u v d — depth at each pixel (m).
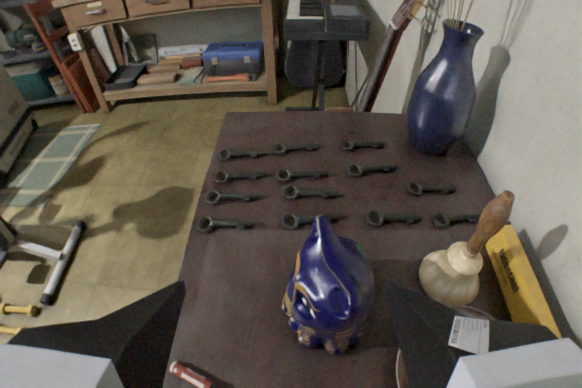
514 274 0.324
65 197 1.558
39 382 0.056
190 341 0.320
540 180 0.351
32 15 1.557
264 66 2.148
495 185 0.462
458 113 0.435
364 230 0.419
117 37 2.114
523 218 0.387
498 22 0.412
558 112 0.311
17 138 1.779
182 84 2.012
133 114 2.098
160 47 2.262
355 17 0.986
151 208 1.497
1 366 0.058
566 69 0.292
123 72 2.139
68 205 1.517
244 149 0.537
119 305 1.149
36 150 1.872
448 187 0.458
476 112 0.513
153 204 1.515
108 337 0.076
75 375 0.059
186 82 1.971
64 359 0.063
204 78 2.055
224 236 0.416
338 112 0.610
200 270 0.381
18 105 1.818
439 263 0.346
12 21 1.981
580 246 0.281
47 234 1.383
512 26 0.380
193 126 1.956
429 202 0.450
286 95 2.185
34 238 1.364
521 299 0.307
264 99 2.153
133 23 2.092
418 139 0.503
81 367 0.061
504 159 0.435
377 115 0.603
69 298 1.155
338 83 2.303
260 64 1.999
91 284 1.206
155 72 2.179
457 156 0.521
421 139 0.496
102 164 1.737
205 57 1.957
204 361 0.306
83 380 0.058
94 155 1.800
